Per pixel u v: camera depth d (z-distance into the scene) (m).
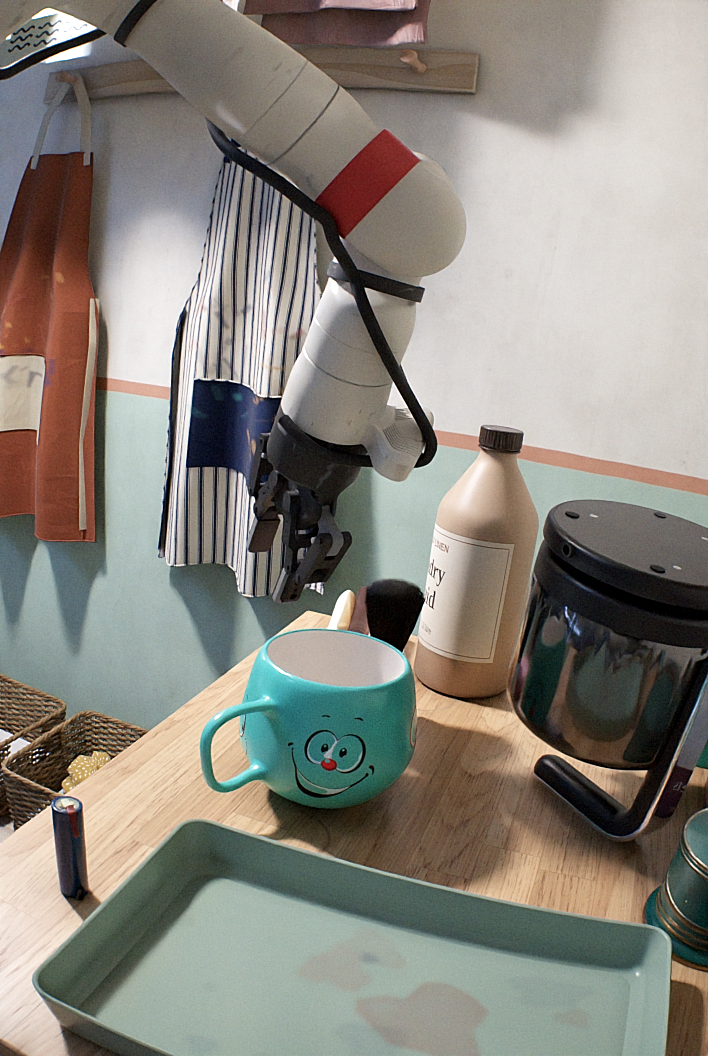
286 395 0.615
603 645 0.505
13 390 1.474
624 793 0.632
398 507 1.342
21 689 1.598
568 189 1.162
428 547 1.338
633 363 1.182
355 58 1.201
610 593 0.503
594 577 0.502
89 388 1.451
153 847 0.500
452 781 0.632
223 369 1.344
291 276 1.281
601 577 0.499
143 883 0.429
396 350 0.575
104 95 1.353
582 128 1.135
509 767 0.662
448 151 1.207
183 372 1.380
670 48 1.060
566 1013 0.380
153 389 1.446
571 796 0.605
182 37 0.442
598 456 1.225
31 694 1.594
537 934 0.433
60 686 1.651
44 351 1.474
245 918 0.441
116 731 1.623
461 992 0.397
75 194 1.373
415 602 0.704
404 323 0.564
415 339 1.282
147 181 1.377
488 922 0.440
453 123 1.196
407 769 0.644
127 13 0.446
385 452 0.590
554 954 0.428
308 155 0.478
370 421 0.608
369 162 0.478
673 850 0.552
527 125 1.161
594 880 0.515
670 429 1.182
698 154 1.086
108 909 0.392
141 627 1.550
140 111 1.357
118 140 1.381
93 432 1.469
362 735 0.529
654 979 0.385
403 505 1.338
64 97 1.380
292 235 1.269
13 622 1.663
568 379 1.218
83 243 1.402
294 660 0.619
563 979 0.409
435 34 1.172
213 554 1.424
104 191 1.408
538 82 1.140
